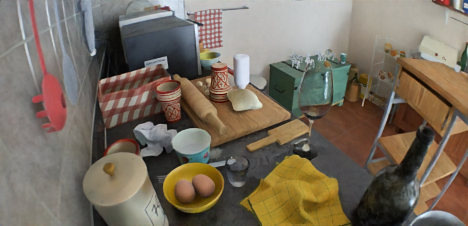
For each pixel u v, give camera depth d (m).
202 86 0.836
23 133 0.182
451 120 0.620
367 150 1.798
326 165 0.526
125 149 0.457
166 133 0.605
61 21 0.403
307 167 0.474
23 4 0.192
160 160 0.561
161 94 0.630
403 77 0.936
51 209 0.197
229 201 0.454
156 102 0.732
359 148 1.830
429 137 0.246
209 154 0.579
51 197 0.210
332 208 0.407
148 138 0.584
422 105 0.809
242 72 0.748
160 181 0.501
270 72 2.210
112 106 0.656
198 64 0.935
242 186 0.488
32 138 0.204
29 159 0.183
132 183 0.297
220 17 1.737
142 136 0.607
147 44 0.789
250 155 0.572
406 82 0.916
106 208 0.269
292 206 0.395
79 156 0.387
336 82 2.211
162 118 0.725
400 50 2.026
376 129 2.044
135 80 0.803
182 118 0.722
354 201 0.425
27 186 0.159
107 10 1.351
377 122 2.146
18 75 0.186
